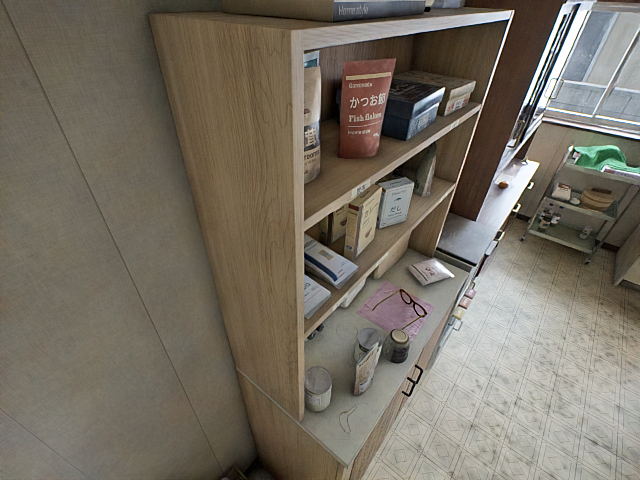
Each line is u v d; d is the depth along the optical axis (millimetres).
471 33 942
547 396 1807
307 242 815
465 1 1240
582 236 2793
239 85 396
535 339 2104
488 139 1417
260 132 412
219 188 544
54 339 530
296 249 489
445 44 997
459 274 1338
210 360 894
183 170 589
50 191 442
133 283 603
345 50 793
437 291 1259
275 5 425
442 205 1260
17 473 575
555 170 2838
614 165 2356
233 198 531
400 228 950
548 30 1132
